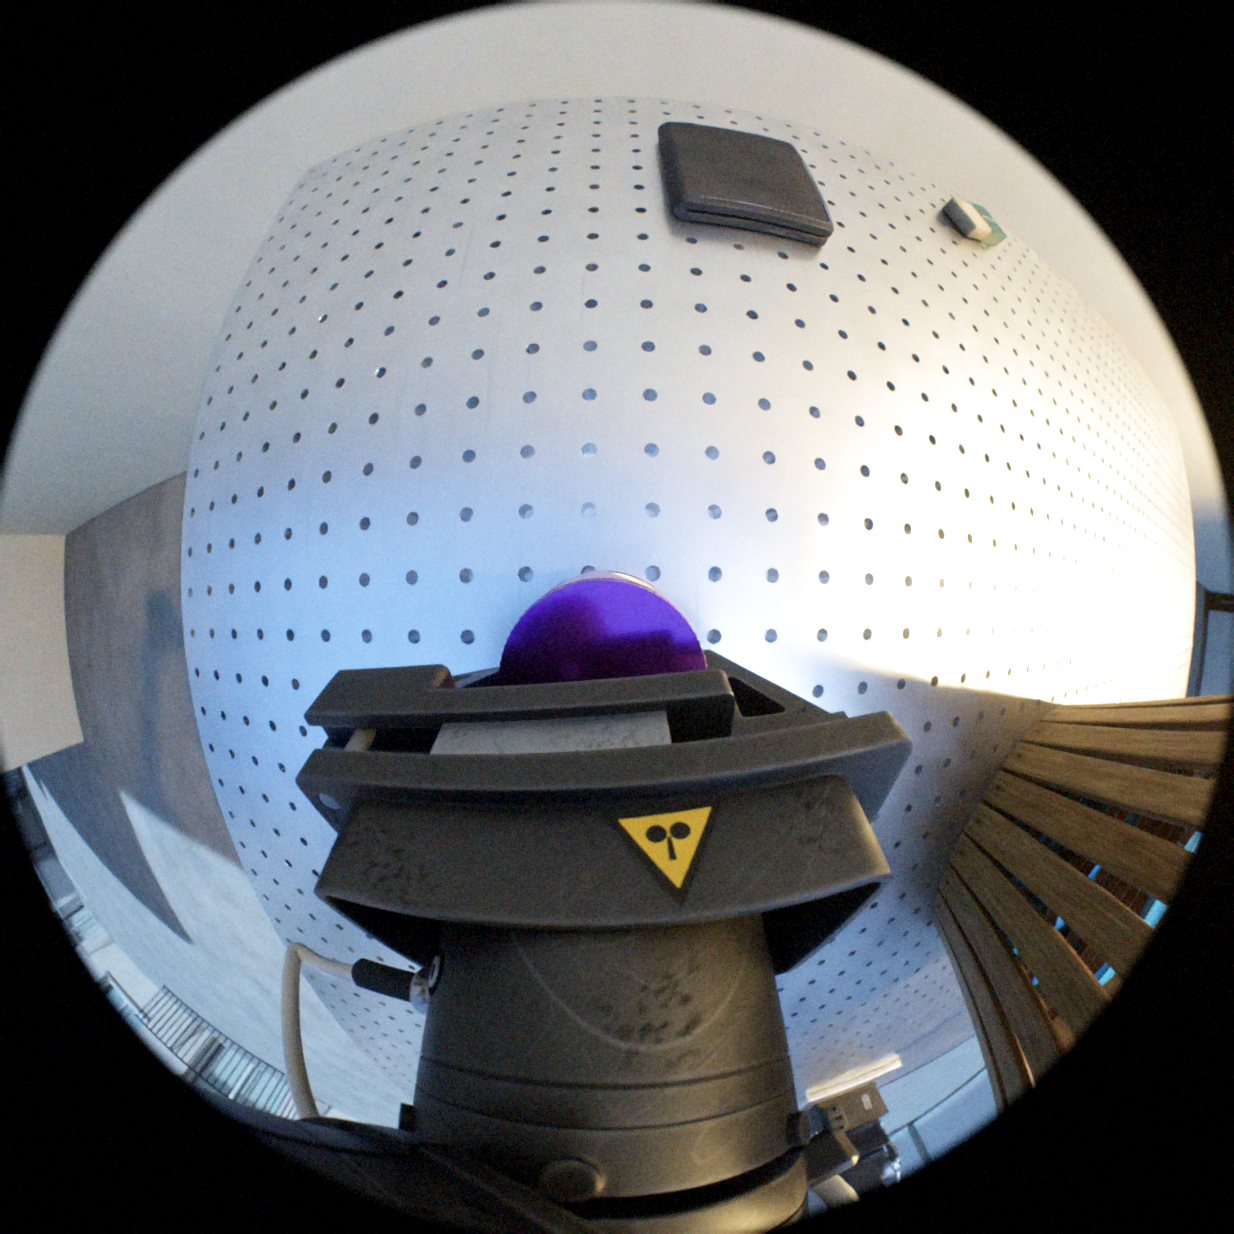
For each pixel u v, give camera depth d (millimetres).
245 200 129
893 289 145
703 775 51
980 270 136
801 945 60
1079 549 158
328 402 150
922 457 154
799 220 124
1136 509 152
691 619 161
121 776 957
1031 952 71
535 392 151
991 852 140
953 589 160
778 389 151
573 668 103
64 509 550
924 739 168
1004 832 138
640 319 148
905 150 116
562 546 158
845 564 159
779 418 153
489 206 138
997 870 128
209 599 159
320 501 155
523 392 151
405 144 125
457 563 158
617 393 152
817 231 128
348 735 75
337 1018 197
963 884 153
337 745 74
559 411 152
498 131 127
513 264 144
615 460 155
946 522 157
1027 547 158
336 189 128
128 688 905
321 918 180
